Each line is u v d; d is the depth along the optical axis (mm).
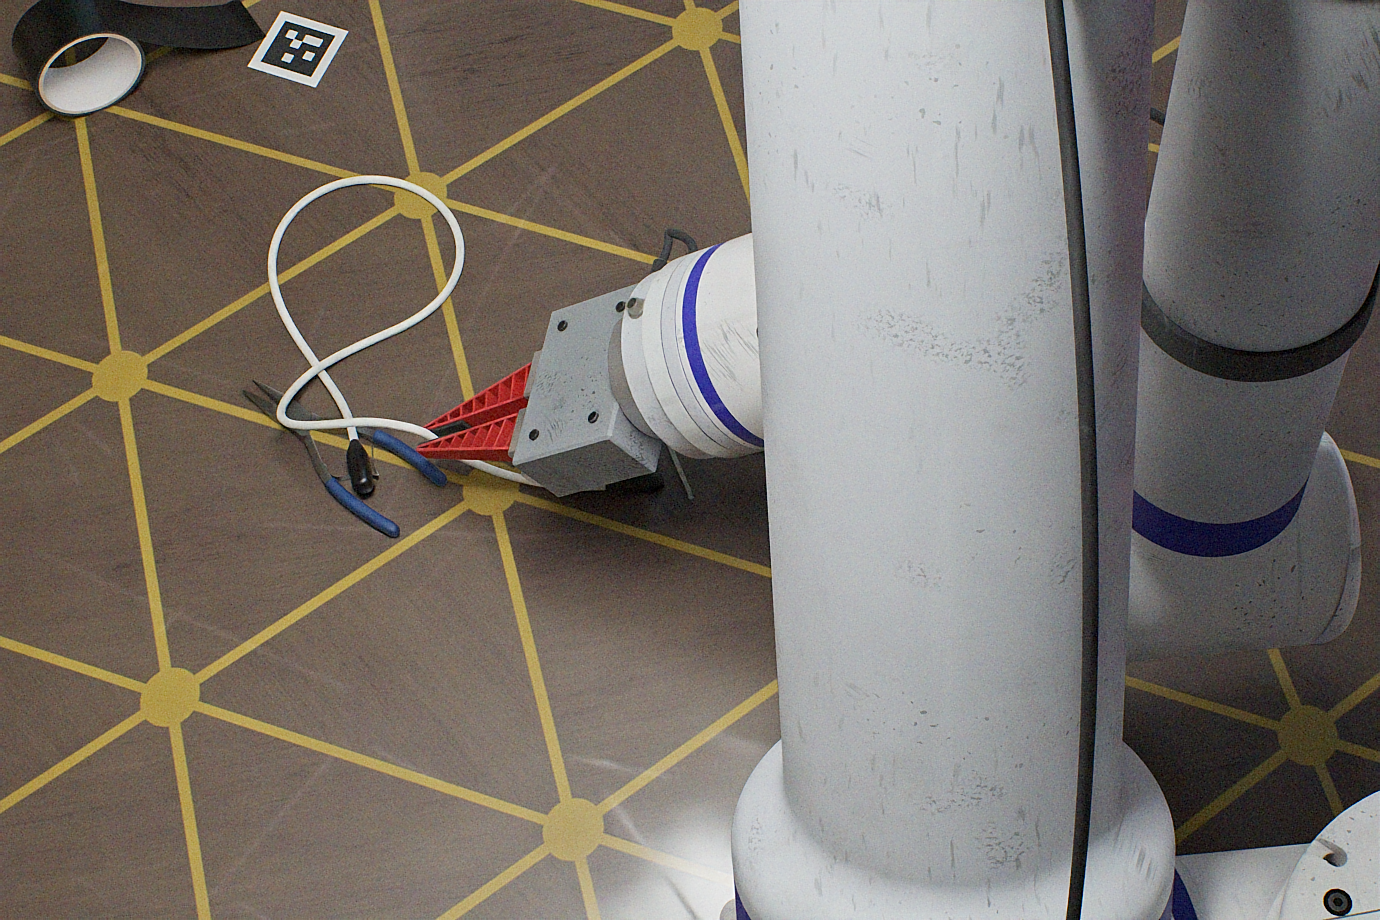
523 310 1354
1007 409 681
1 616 1265
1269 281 836
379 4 1467
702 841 1195
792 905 804
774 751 868
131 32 1400
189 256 1377
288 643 1254
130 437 1318
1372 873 867
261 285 1366
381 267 1371
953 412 680
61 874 1193
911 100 629
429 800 1208
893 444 690
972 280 657
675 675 1240
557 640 1251
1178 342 881
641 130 1415
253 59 1448
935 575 712
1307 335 864
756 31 655
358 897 1184
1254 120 777
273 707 1236
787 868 812
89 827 1205
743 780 1210
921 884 782
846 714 757
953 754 749
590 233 1379
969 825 766
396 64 1444
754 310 1059
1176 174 831
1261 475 939
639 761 1217
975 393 677
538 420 1176
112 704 1238
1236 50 761
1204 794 1202
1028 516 704
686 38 1449
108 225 1389
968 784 756
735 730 1224
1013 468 693
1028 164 640
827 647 748
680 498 1292
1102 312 682
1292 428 917
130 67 1425
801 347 694
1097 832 797
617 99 1427
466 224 1384
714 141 1410
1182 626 1022
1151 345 904
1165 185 844
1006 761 753
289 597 1267
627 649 1248
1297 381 889
